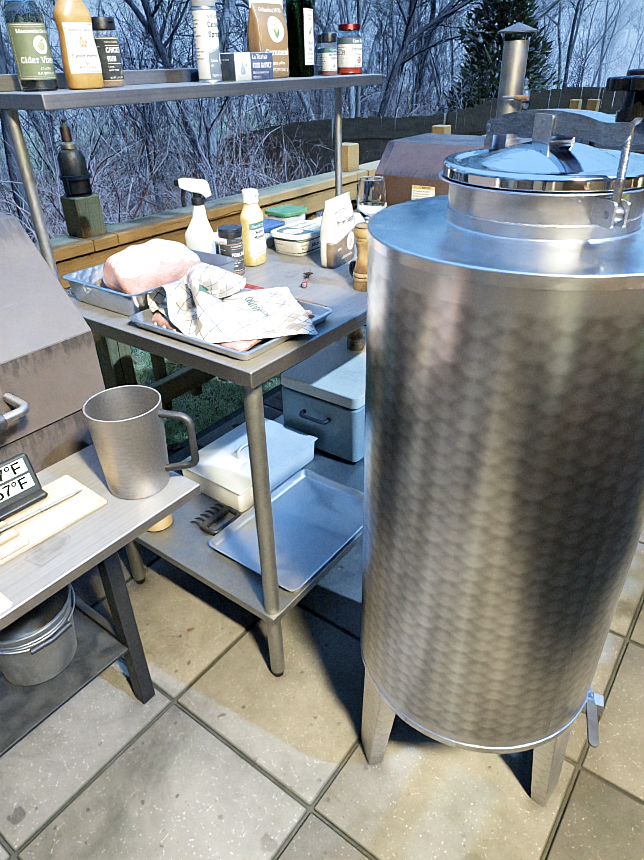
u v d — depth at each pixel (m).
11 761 1.394
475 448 0.771
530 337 0.675
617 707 1.476
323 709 1.487
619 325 0.659
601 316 0.652
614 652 1.610
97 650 1.393
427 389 0.776
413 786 1.326
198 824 1.269
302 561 1.589
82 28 1.161
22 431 0.935
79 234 1.939
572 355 0.676
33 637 1.236
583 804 1.286
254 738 1.427
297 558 1.599
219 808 1.296
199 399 3.651
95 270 1.445
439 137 2.281
